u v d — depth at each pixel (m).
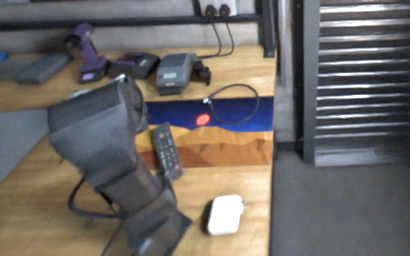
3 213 0.545
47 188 0.590
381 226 1.169
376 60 1.138
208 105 0.810
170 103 0.821
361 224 1.178
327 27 1.045
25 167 0.637
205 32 1.086
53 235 0.508
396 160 1.445
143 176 0.371
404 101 1.261
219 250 0.481
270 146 0.674
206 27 1.074
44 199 0.569
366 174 1.385
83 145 0.298
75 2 0.994
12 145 0.690
